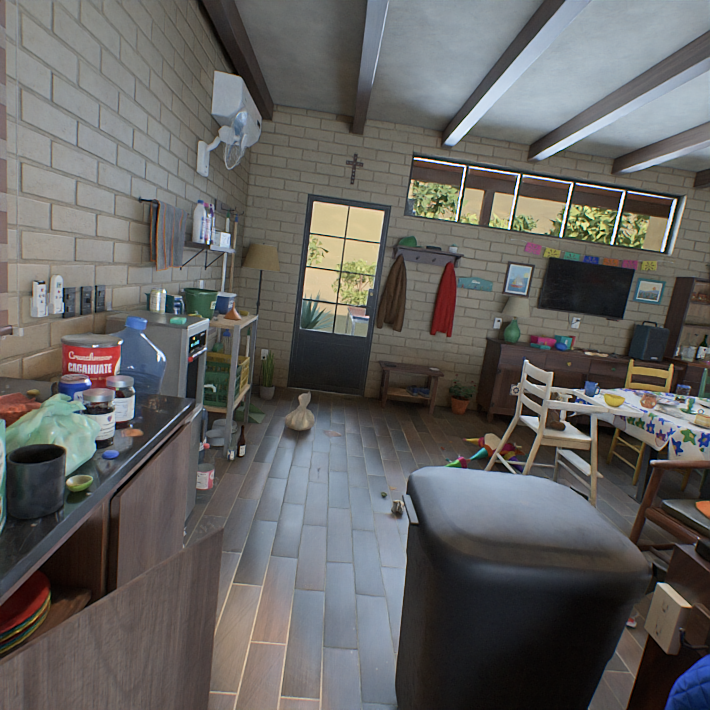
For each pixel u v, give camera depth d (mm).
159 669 795
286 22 2898
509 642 1047
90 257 1831
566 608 1030
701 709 724
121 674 718
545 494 1278
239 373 3298
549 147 4136
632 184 4723
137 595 714
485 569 988
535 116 3858
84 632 639
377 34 2589
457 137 4192
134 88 2023
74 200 1680
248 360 3571
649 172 4706
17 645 795
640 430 2722
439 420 4568
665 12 2301
